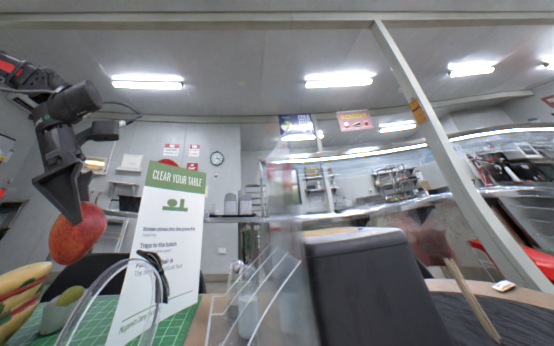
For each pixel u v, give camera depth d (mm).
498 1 2352
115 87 3582
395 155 6323
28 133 3704
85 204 261
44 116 308
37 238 2770
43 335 341
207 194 3424
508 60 3466
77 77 3367
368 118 4016
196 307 376
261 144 6077
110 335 288
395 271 204
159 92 3688
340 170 6111
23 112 3650
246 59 3021
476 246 1231
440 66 3415
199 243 472
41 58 2995
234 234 2998
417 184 5616
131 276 333
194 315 355
